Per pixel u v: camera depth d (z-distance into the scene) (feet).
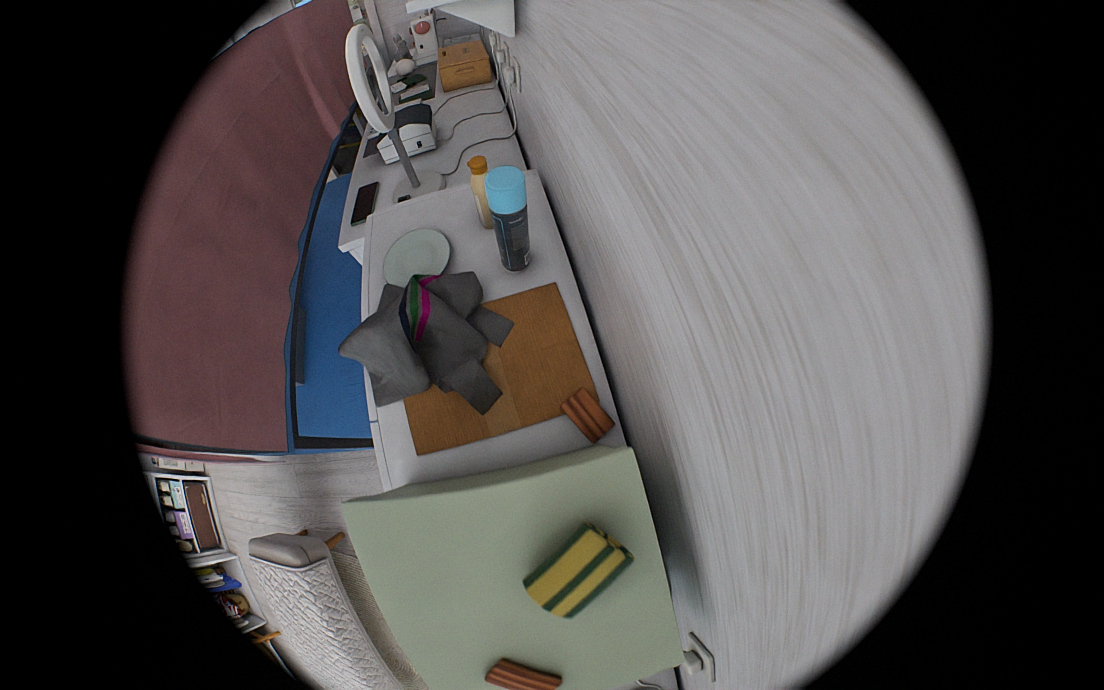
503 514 0.780
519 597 0.681
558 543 0.755
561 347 1.532
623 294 1.133
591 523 0.780
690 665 0.644
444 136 2.561
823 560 0.269
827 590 0.228
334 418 3.203
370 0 2.353
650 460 1.223
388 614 0.601
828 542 0.271
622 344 1.289
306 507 3.287
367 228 1.778
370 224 1.789
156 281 0.415
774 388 0.444
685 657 0.715
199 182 0.614
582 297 1.826
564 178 1.505
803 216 0.304
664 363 0.912
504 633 0.622
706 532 0.756
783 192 0.325
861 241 0.219
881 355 0.214
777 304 0.406
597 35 0.613
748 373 0.517
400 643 0.551
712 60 0.323
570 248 1.810
